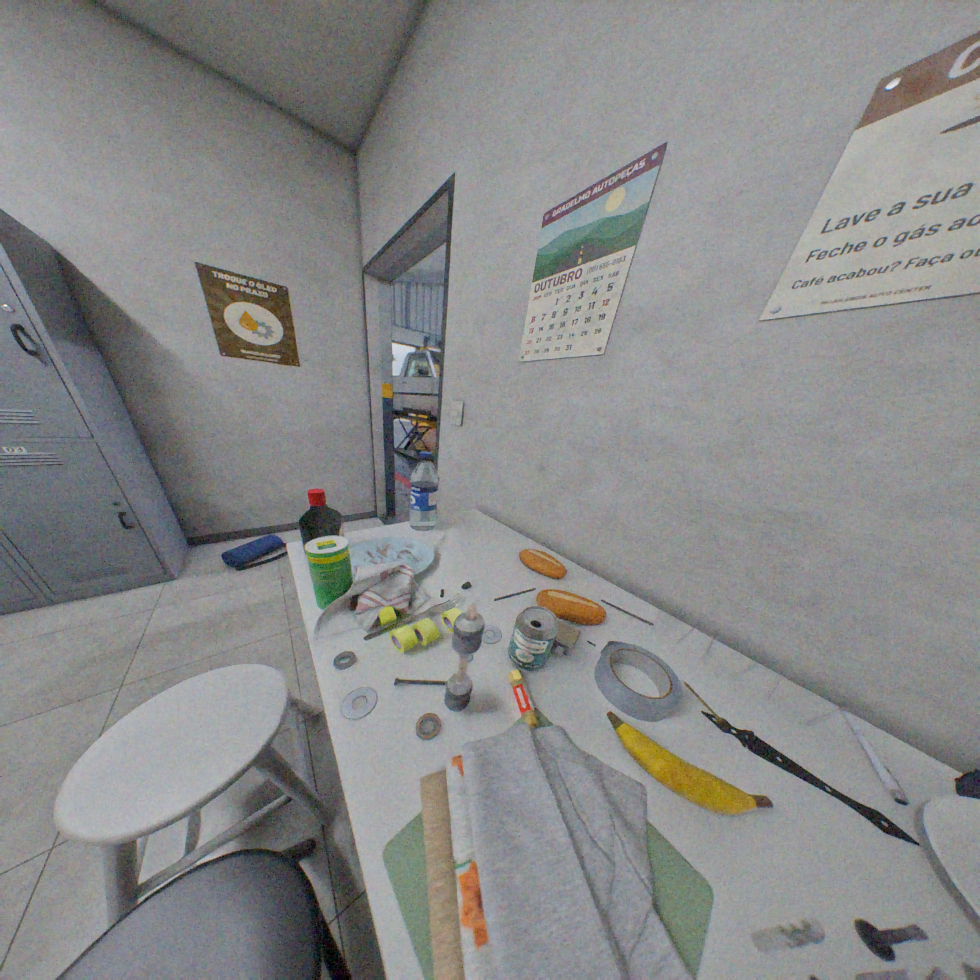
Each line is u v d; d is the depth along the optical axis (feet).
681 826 0.935
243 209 4.128
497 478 3.297
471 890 0.732
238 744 1.651
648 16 1.516
